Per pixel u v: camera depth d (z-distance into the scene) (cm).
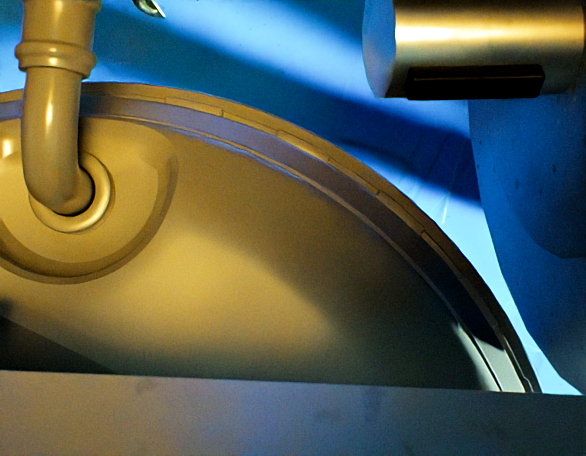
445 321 22.8
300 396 9.5
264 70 38.2
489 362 25.3
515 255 29.6
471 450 8.5
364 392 9.6
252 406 9.2
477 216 45.6
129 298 21.7
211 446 8.3
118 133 23.1
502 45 23.7
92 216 22.4
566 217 25.2
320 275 21.8
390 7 23.4
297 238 22.1
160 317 21.6
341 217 22.9
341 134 41.0
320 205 22.9
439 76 23.4
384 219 25.8
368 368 21.6
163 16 35.3
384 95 24.1
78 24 20.0
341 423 8.9
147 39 36.4
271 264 21.7
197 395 9.4
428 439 8.6
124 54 36.7
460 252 28.5
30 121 20.0
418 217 28.5
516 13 23.7
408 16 23.2
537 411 9.4
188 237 21.7
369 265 22.5
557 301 27.4
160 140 23.0
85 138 23.1
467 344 22.9
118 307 21.7
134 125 23.2
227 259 21.7
